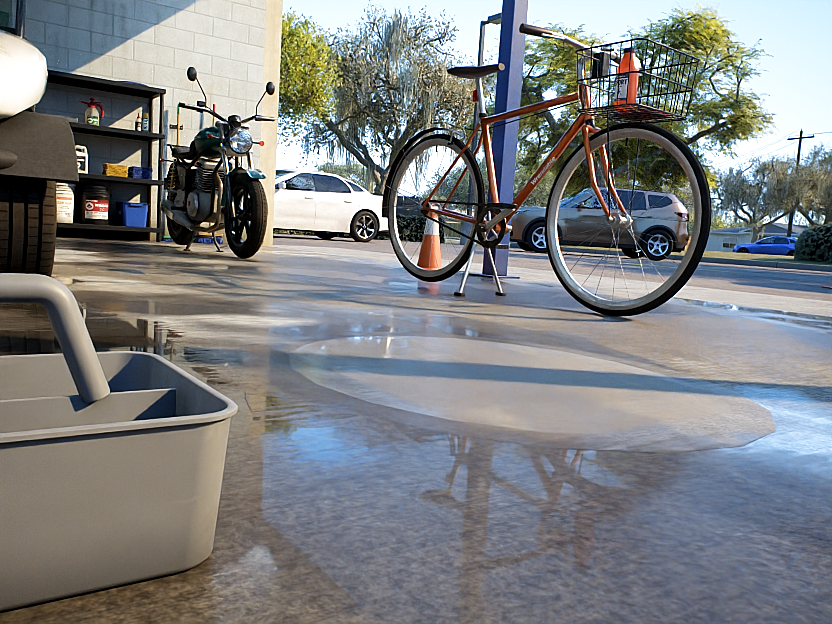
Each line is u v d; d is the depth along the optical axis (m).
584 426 0.975
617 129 2.539
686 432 0.980
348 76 30.957
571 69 25.983
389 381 1.185
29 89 1.947
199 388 0.570
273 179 8.330
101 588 0.468
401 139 33.331
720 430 1.003
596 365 1.479
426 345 1.598
